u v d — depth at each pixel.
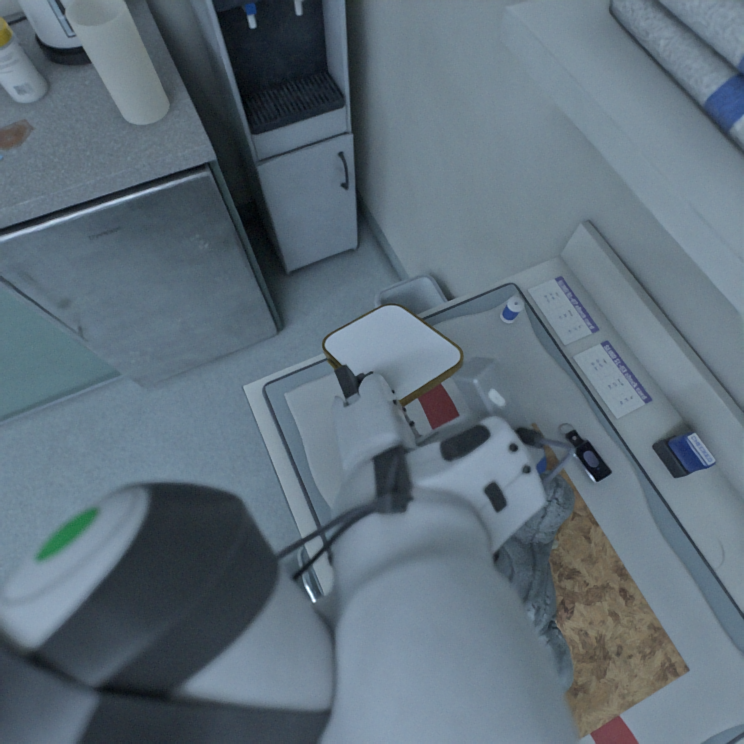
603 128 0.321
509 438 0.249
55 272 1.050
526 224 0.942
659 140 0.307
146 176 0.940
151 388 1.703
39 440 1.626
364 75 1.392
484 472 0.247
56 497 1.553
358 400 0.337
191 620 0.134
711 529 0.671
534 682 0.149
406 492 0.225
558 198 0.823
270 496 1.559
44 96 0.985
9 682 0.117
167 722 0.128
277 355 1.757
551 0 0.363
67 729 0.114
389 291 1.434
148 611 0.130
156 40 1.056
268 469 1.593
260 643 0.155
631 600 0.622
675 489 0.692
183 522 0.153
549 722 0.140
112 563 0.136
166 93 0.991
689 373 0.683
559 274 0.836
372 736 0.143
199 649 0.136
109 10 0.842
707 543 0.664
